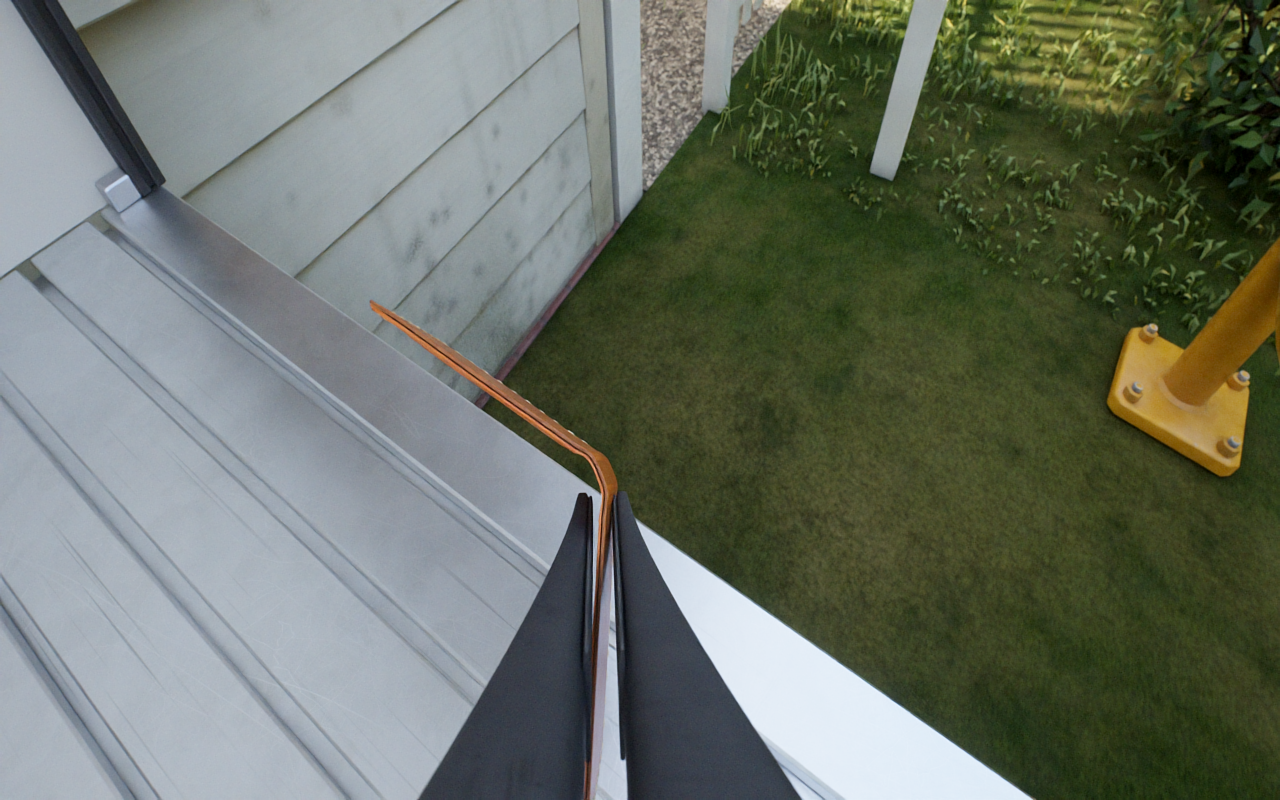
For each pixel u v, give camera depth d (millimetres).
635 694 99
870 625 1024
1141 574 1060
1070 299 1423
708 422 1259
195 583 302
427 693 271
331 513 322
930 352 1346
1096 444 1206
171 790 253
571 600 120
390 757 258
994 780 247
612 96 1387
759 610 288
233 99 675
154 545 327
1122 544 1091
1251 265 1470
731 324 1407
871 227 1581
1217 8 2189
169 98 622
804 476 1183
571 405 1291
